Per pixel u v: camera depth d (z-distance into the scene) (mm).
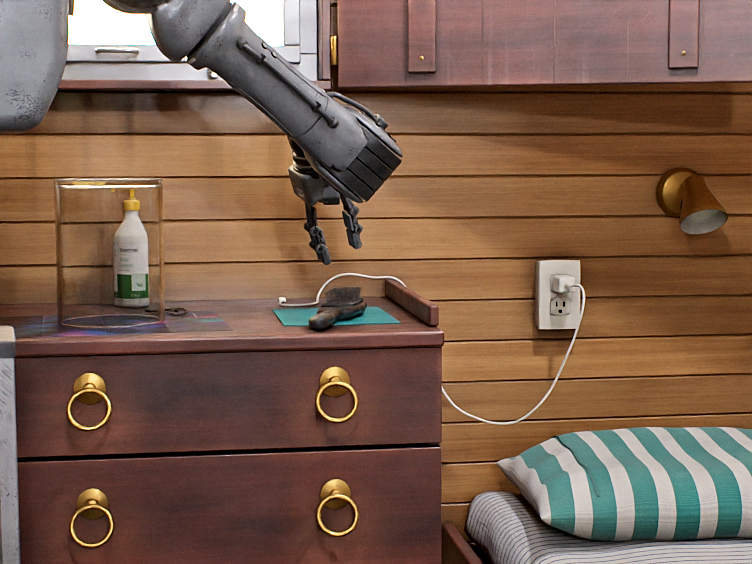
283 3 2111
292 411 1761
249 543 1770
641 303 2271
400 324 1837
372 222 2190
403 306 2018
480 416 2248
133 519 1744
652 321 2277
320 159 1512
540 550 1870
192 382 1738
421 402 1786
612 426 2285
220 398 1746
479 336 2235
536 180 2224
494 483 2263
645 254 2264
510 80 2022
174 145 2131
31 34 1294
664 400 2294
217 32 1427
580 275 2251
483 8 2020
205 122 2135
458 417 2243
